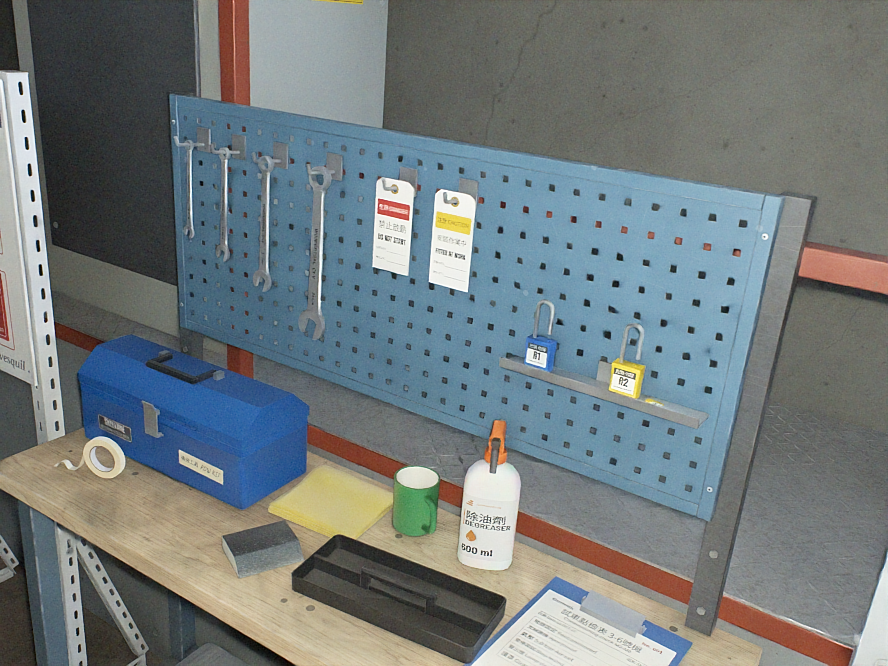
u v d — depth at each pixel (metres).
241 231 1.544
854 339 1.860
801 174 1.830
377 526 1.454
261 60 1.757
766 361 1.096
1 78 1.557
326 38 1.901
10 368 1.807
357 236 1.394
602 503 1.484
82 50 1.933
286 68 1.822
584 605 1.278
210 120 1.512
